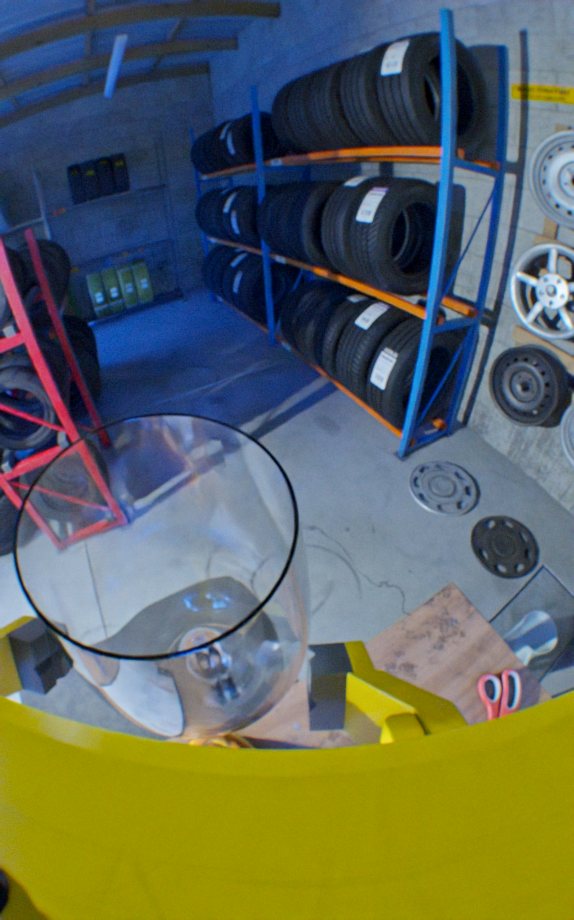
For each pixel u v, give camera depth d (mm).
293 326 2477
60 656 78
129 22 1148
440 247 1188
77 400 2407
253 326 3571
